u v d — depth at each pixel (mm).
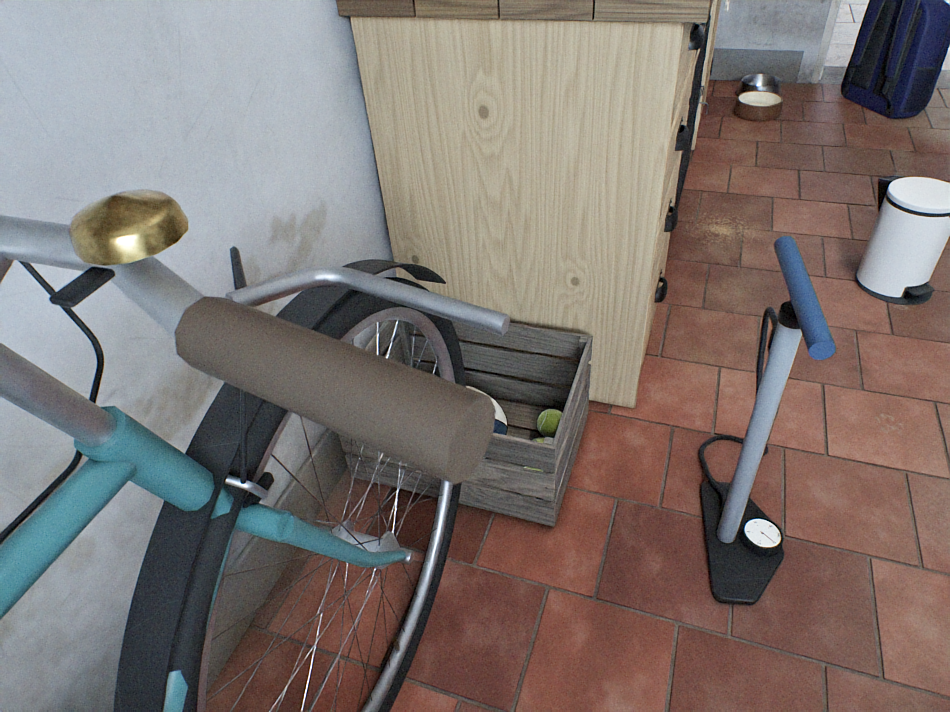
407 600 1193
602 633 1124
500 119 1173
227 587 1093
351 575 1239
